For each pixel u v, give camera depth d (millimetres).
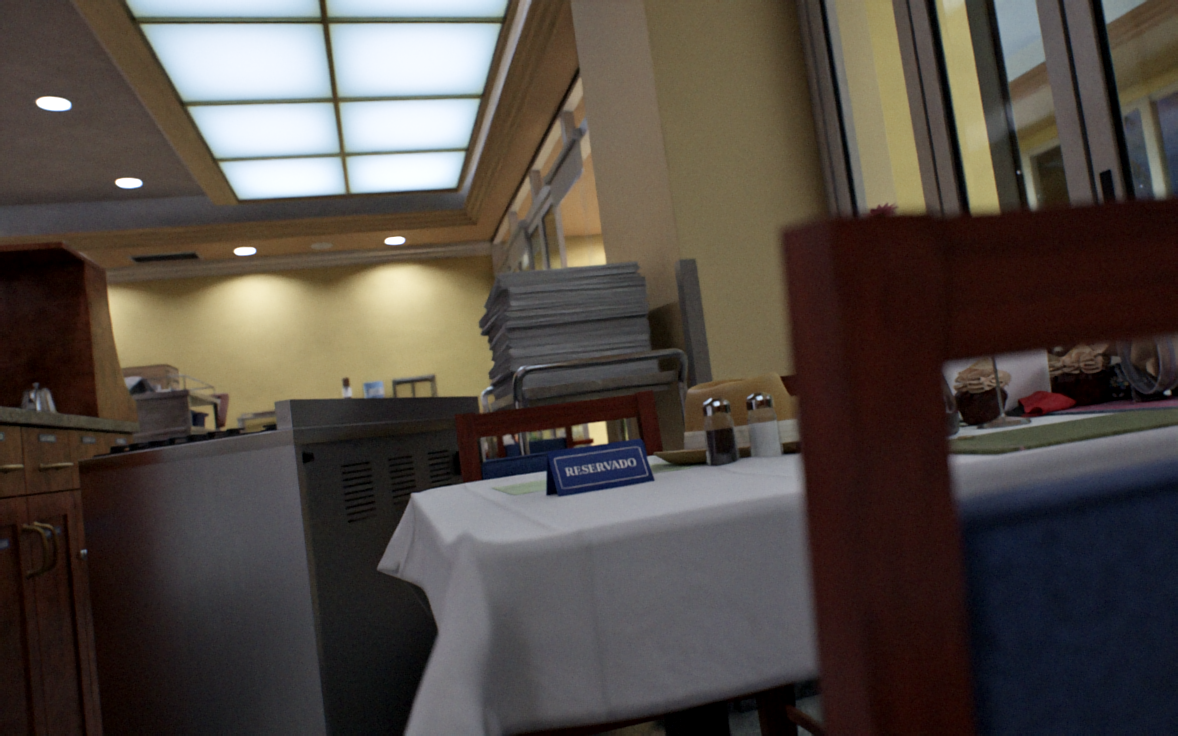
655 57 2357
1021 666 273
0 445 1853
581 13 2970
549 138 5834
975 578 270
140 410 3799
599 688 542
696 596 561
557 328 2286
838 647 264
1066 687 276
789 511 581
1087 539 280
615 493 882
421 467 2247
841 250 242
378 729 1894
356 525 1930
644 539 553
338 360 8338
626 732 2202
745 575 572
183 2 3855
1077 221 270
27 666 1873
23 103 5183
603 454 975
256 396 8108
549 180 5714
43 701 1921
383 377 8435
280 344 8211
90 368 2483
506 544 529
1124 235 273
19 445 1949
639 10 2404
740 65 2425
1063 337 265
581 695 541
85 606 2241
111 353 2664
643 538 552
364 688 1868
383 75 4887
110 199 7115
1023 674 273
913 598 252
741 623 568
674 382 2470
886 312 247
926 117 2008
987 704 272
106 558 1870
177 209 7431
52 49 4601
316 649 1697
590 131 3026
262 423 8098
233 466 1769
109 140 5905
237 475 1766
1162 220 276
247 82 4740
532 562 533
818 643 276
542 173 6722
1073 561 277
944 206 1974
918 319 250
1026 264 265
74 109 5355
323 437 1821
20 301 2453
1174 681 287
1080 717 278
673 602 556
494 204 7433
